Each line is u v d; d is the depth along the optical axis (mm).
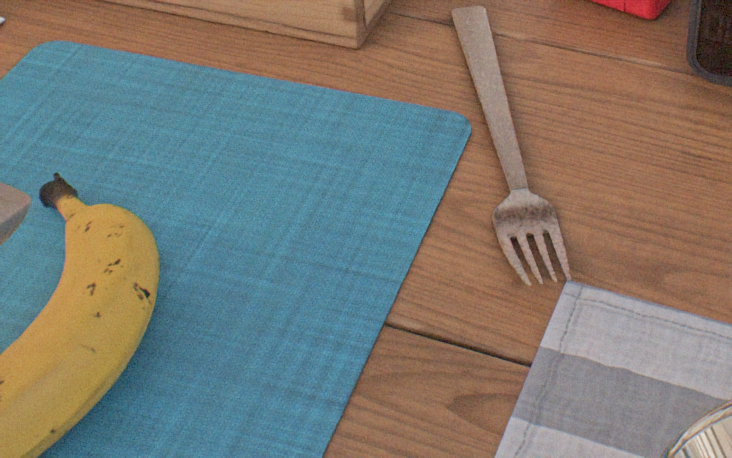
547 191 504
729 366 428
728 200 497
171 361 435
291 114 547
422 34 597
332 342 440
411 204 498
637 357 432
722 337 438
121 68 578
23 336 406
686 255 473
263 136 535
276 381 427
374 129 537
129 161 523
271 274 468
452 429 411
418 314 452
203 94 560
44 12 621
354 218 492
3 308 457
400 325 450
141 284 430
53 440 391
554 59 577
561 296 456
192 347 440
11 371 387
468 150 526
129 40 599
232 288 463
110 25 610
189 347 440
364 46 590
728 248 475
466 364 433
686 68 569
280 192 505
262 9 591
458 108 549
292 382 426
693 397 418
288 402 419
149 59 583
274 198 502
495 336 442
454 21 599
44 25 611
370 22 596
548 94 556
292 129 538
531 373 427
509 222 486
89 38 601
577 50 585
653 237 481
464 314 451
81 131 541
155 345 441
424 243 481
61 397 389
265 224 490
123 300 419
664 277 464
